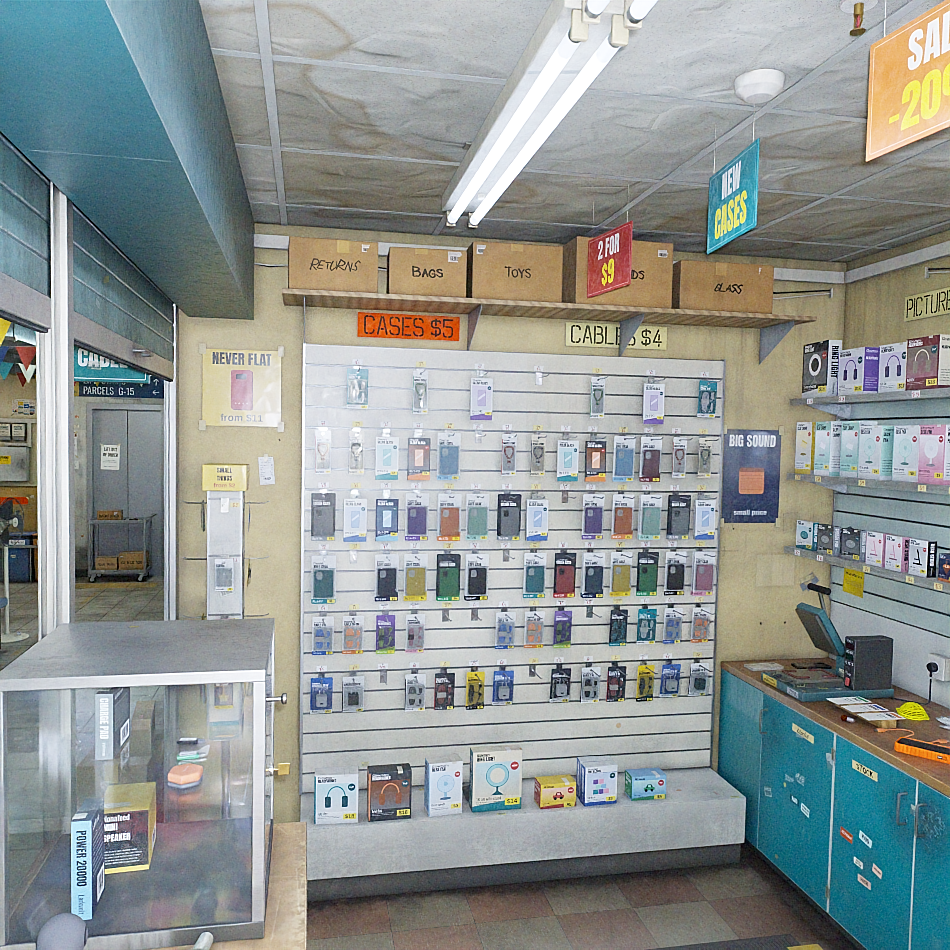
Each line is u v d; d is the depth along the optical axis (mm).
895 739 2808
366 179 2693
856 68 1833
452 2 1586
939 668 3148
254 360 3296
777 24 1647
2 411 9791
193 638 1582
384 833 3168
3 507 6878
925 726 2944
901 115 1387
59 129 1243
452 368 3438
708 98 2008
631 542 3636
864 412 3633
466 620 3508
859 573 3656
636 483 3626
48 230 1640
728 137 2253
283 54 1817
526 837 3282
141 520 9734
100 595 8944
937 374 2900
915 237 3310
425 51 1790
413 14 1634
